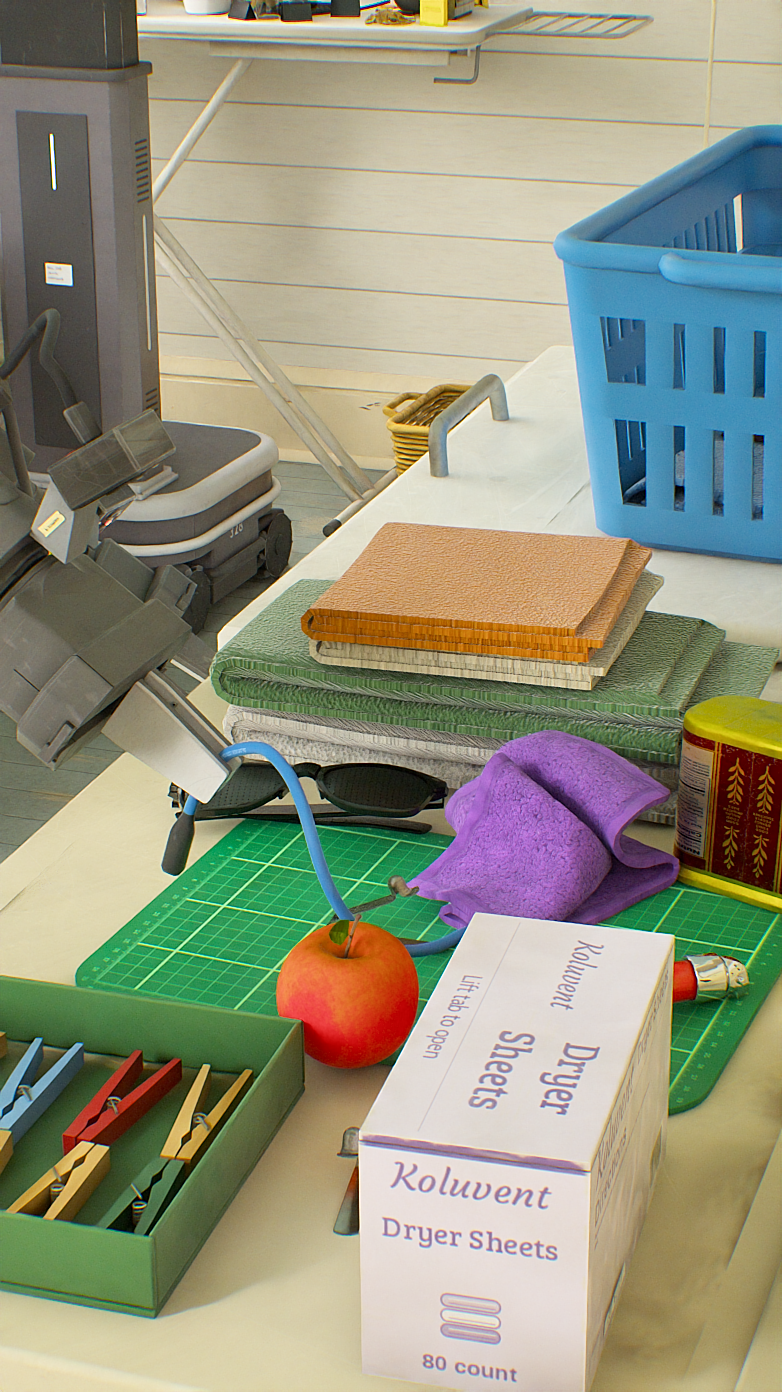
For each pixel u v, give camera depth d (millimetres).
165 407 5143
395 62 4422
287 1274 967
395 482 1804
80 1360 919
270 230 4953
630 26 4583
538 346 4858
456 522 1717
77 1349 925
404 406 4971
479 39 4268
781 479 1600
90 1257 939
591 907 1231
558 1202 862
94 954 1199
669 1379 906
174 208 5003
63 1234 939
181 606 1660
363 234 4893
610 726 1323
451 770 1372
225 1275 967
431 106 4758
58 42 3845
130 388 4002
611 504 1658
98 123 3850
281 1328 936
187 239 5017
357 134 4825
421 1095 895
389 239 4880
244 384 5070
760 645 1530
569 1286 873
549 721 1334
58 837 1326
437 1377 902
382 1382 906
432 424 1812
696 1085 1086
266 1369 913
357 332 4970
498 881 1231
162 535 4076
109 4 3797
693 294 1567
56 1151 1041
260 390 5060
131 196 3895
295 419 4757
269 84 4847
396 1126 876
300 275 4966
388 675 1355
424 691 1346
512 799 1242
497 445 1882
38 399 4061
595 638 1302
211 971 1183
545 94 4679
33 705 1155
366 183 4854
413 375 4964
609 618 1330
